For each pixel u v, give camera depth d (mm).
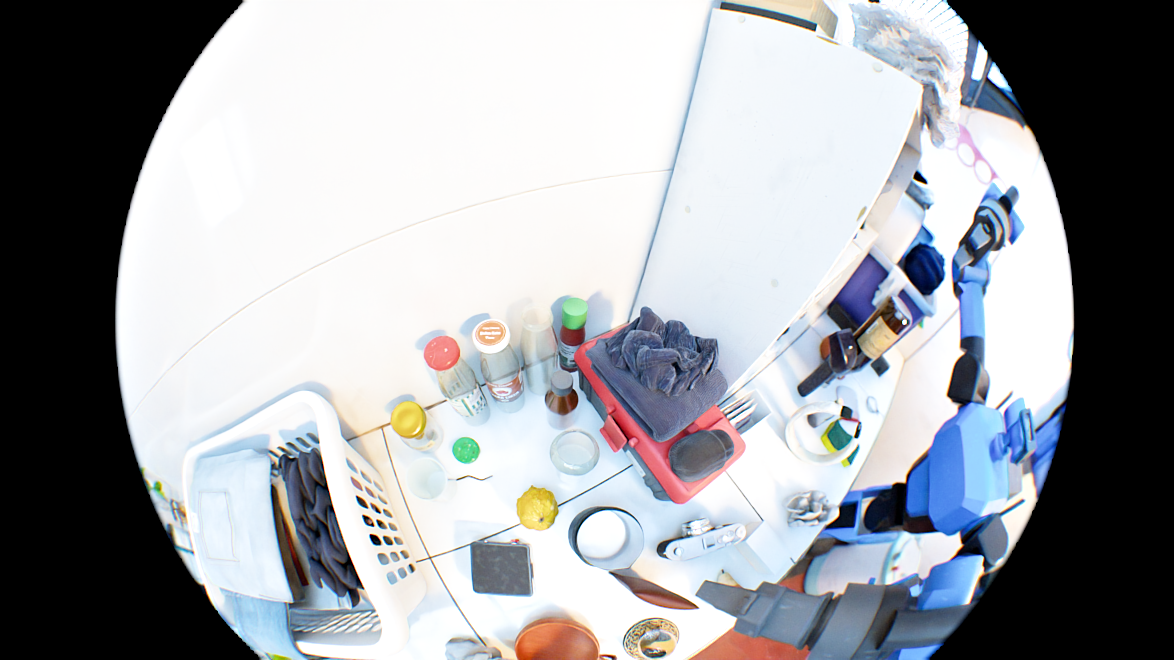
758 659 617
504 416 515
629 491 455
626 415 414
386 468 413
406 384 425
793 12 133
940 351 560
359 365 339
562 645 264
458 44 154
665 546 361
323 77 105
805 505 397
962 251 215
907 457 710
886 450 819
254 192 122
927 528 228
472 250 330
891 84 103
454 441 472
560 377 414
